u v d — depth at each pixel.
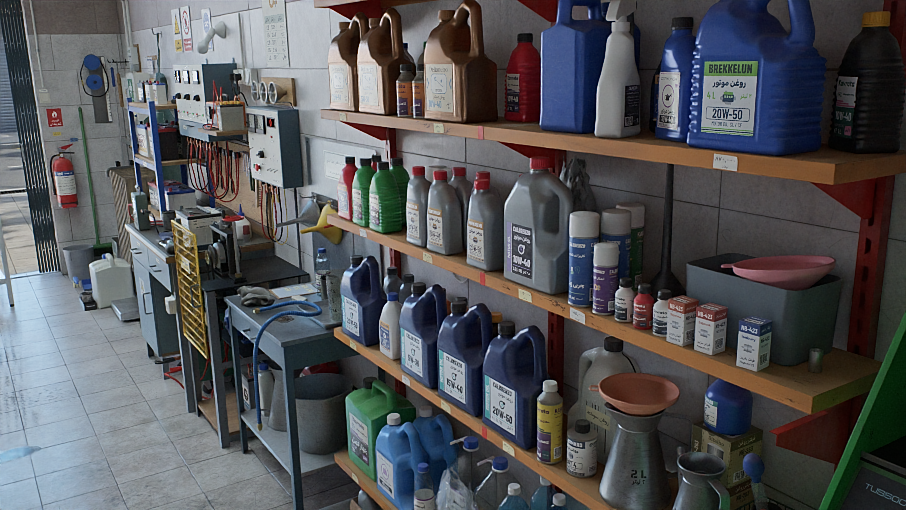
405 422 2.870
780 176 1.266
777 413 1.653
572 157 2.079
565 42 1.680
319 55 3.351
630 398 1.798
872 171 1.241
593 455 1.878
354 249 3.314
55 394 4.421
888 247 1.400
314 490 3.376
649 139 1.572
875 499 1.121
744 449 1.634
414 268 2.915
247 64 4.141
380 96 2.386
